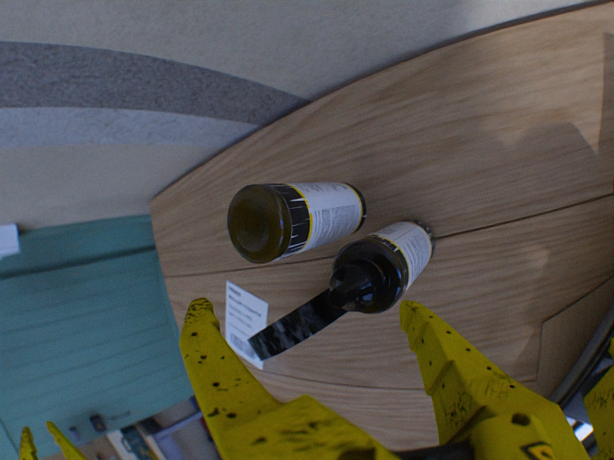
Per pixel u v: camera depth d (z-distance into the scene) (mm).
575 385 111
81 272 1246
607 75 93
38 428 709
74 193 334
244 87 224
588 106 111
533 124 146
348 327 267
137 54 134
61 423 831
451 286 203
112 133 221
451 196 197
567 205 136
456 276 200
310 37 170
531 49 132
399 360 235
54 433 97
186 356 62
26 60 85
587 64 102
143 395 1314
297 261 307
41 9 63
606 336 99
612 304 103
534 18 130
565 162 133
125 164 309
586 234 126
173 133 273
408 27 166
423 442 217
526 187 158
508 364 168
